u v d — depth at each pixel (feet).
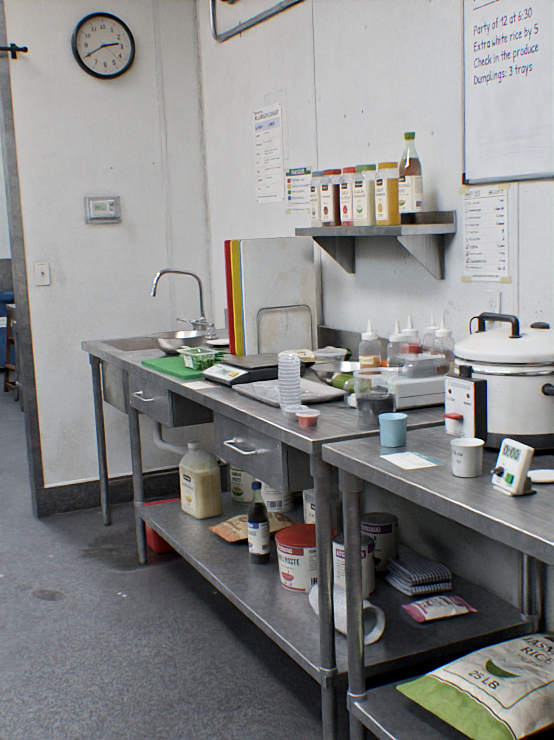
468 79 9.112
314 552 9.592
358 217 10.262
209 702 9.226
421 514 10.772
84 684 9.695
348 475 7.156
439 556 10.520
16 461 19.156
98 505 15.743
